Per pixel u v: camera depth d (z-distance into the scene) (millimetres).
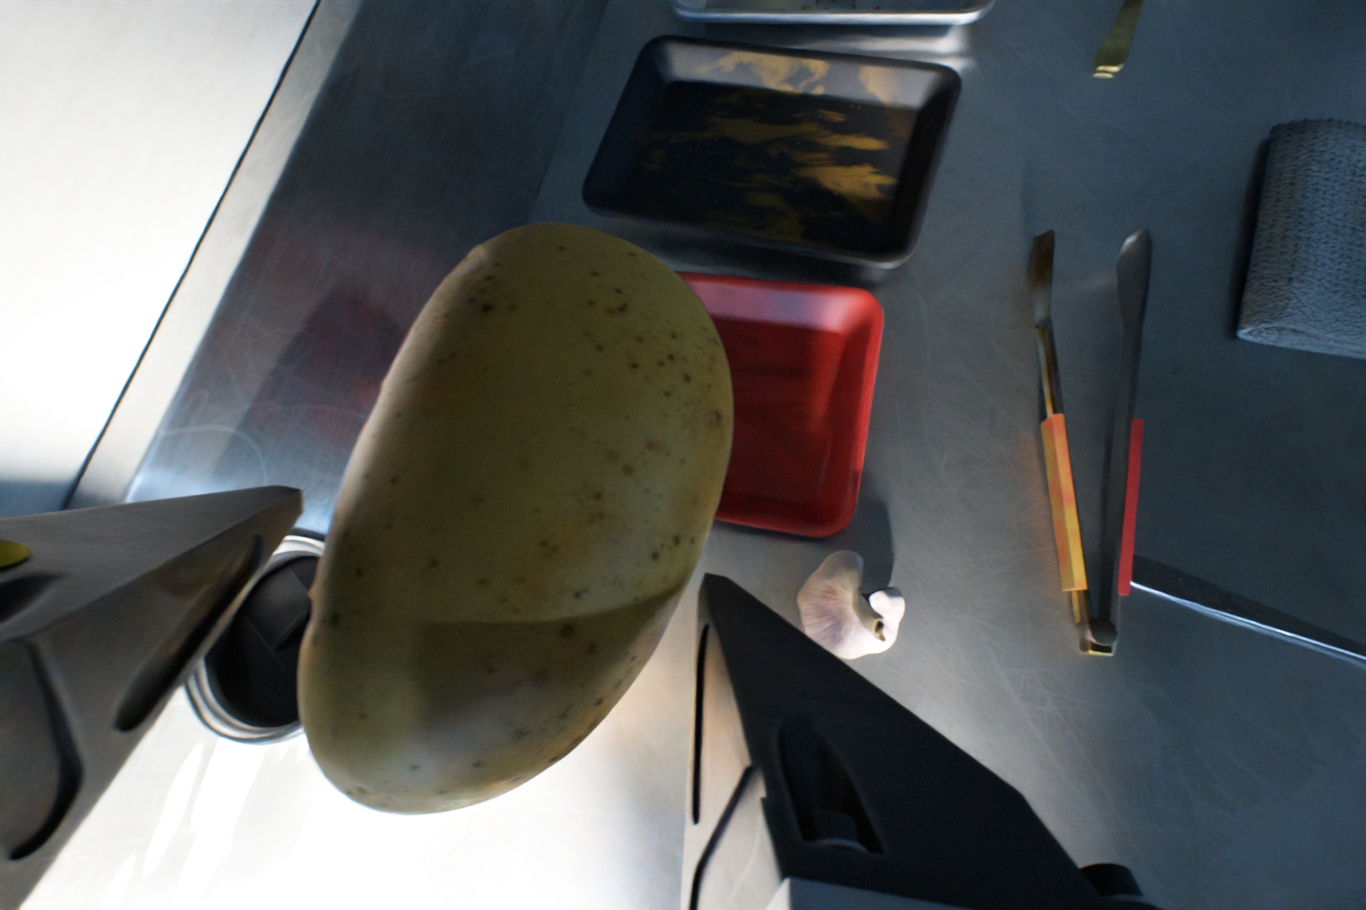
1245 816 335
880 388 434
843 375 437
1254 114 441
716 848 77
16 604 69
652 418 107
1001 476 404
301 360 345
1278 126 427
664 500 106
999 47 493
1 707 63
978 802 71
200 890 356
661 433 107
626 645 105
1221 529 373
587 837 388
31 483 270
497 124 465
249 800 374
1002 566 389
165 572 81
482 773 98
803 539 415
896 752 76
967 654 378
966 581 390
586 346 107
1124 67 469
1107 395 406
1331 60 442
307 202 329
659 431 107
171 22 285
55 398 272
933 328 439
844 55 487
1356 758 334
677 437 109
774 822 61
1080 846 343
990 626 380
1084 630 358
